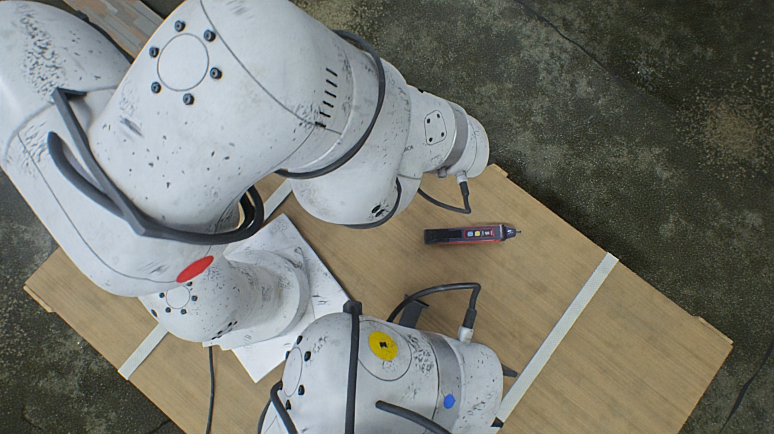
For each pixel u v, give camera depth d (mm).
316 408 232
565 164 1354
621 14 1449
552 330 636
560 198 1334
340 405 229
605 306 644
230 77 152
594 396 621
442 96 1396
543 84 1404
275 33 156
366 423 238
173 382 624
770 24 1442
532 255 658
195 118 155
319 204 287
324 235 663
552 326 638
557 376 626
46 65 188
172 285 206
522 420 615
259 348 616
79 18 238
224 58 152
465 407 290
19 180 186
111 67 205
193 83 153
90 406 1225
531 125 1378
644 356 631
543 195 1336
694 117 1382
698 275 1291
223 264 387
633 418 615
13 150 183
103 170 167
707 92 1398
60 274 653
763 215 1324
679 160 1356
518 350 632
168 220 175
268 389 623
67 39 200
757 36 1434
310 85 168
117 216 166
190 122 155
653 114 1384
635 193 1337
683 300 1277
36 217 1324
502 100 1394
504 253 658
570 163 1355
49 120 180
